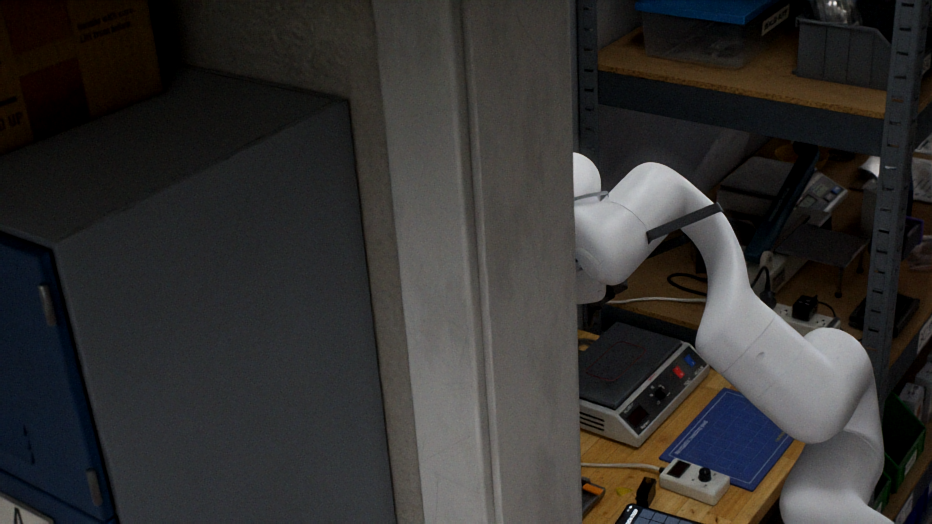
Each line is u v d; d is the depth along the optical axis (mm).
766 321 1282
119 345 829
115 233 804
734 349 1277
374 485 1108
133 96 968
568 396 1113
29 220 800
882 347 2203
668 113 2257
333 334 1010
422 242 959
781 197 2506
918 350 2414
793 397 1268
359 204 1006
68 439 841
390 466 1128
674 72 2238
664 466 2118
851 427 1377
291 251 945
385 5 880
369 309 1041
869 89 2111
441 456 1055
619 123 2517
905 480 2675
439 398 1025
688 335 2445
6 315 818
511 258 979
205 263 875
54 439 852
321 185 955
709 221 1324
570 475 1153
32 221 798
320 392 1014
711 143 2900
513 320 1004
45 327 794
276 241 929
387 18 884
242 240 900
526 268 1001
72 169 868
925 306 2430
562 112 989
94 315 806
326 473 1047
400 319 1036
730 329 1275
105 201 818
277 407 975
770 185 2791
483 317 977
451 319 976
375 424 1087
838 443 1357
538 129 966
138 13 952
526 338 1027
